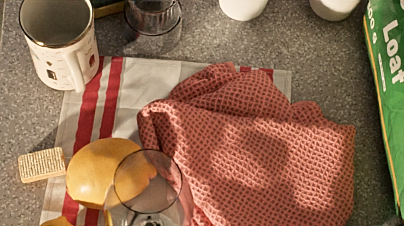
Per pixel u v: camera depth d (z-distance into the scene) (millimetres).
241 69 974
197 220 867
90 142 923
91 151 849
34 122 932
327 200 878
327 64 985
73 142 922
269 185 886
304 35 1001
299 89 969
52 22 943
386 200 915
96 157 841
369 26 949
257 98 918
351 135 910
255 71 941
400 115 858
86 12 902
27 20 890
